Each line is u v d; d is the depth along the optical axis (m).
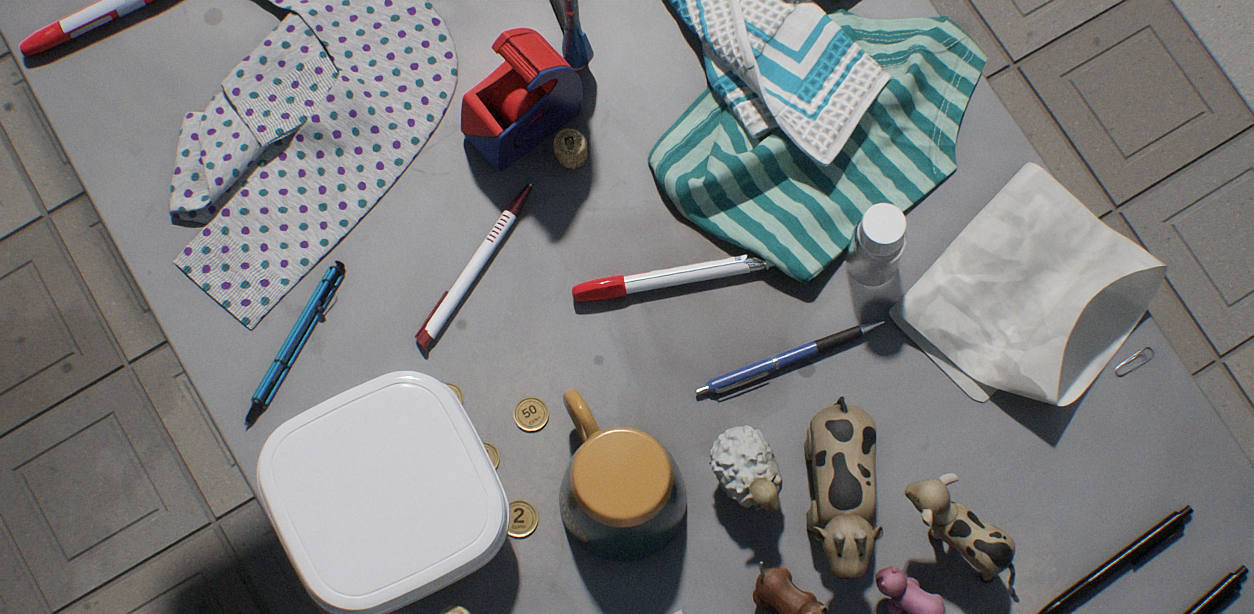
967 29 2.398
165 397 2.277
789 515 1.494
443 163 1.565
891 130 1.564
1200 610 1.465
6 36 1.593
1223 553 1.487
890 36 1.593
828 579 1.482
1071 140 2.361
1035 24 2.400
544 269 1.543
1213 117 2.370
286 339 1.528
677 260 1.545
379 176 1.560
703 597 1.478
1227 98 2.377
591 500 1.405
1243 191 2.346
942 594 1.479
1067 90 2.378
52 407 2.277
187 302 1.535
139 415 2.272
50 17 1.598
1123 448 1.508
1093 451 1.507
